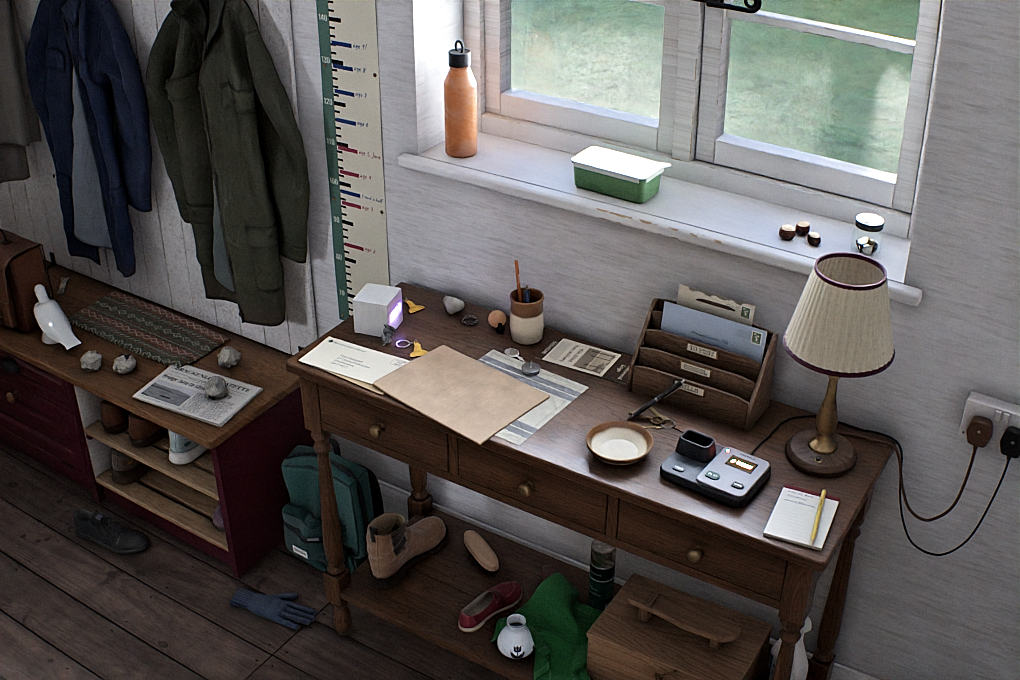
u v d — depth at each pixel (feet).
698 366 7.647
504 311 8.915
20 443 11.655
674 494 7.019
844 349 6.579
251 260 9.722
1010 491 7.231
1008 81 6.142
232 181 9.434
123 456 10.698
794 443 7.313
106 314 11.029
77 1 9.548
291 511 10.040
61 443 11.017
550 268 8.497
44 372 10.600
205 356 10.446
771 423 7.628
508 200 8.430
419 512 10.100
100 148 10.413
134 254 10.762
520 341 8.437
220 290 10.311
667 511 6.939
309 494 10.005
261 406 9.798
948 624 7.938
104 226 10.850
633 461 7.176
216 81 9.065
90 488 11.195
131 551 10.417
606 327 8.457
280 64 8.979
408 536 9.415
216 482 9.700
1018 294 6.650
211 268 10.182
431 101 8.643
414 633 8.998
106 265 11.448
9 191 11.893
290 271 9.962
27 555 10.382
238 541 10.062
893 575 8.022
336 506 8.962
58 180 10.754
